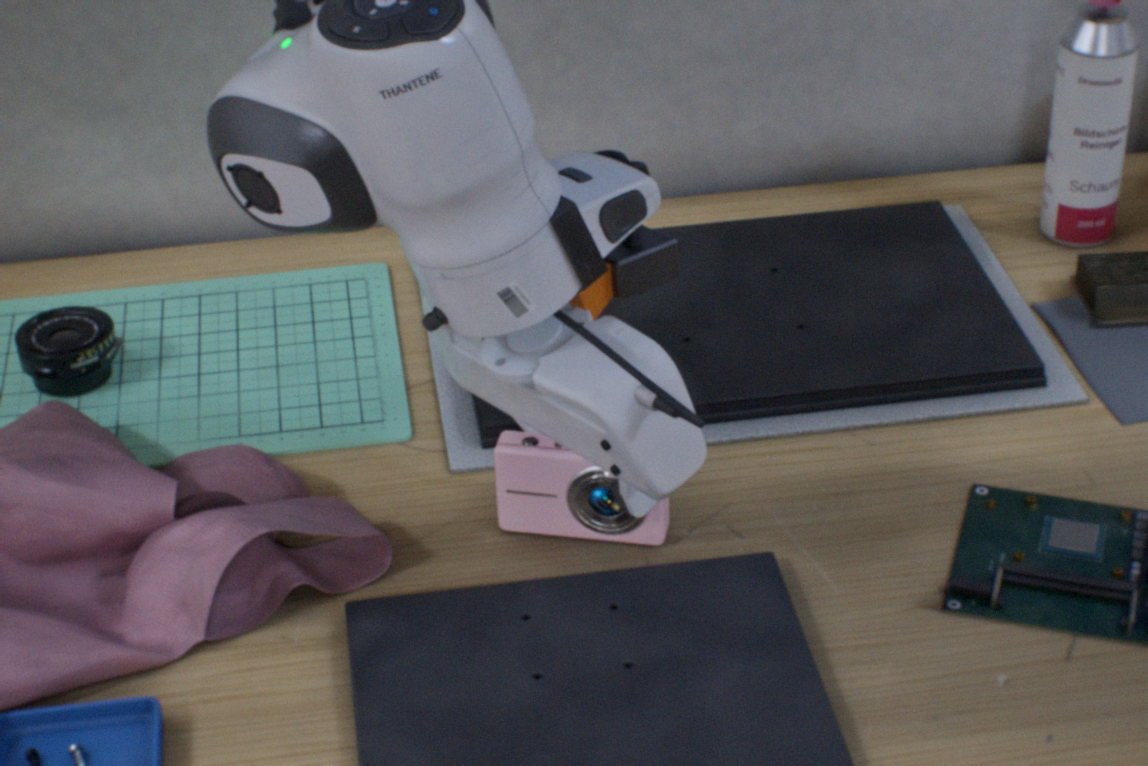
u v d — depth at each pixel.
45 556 1.104
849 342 1.286
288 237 1.464
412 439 1.245
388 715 1.023
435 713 1.023
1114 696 1.033
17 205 1.434
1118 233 1.434
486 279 0.999
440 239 0.991
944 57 1.481
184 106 1.412
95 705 1.027
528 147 0.984
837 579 1.119
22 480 1.096
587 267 1.023
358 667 1.054
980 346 1.278
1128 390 1.265
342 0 0.957
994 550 1.133
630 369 0.988
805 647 1.057
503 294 1.005
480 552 1.148
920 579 1.117
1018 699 1.033
